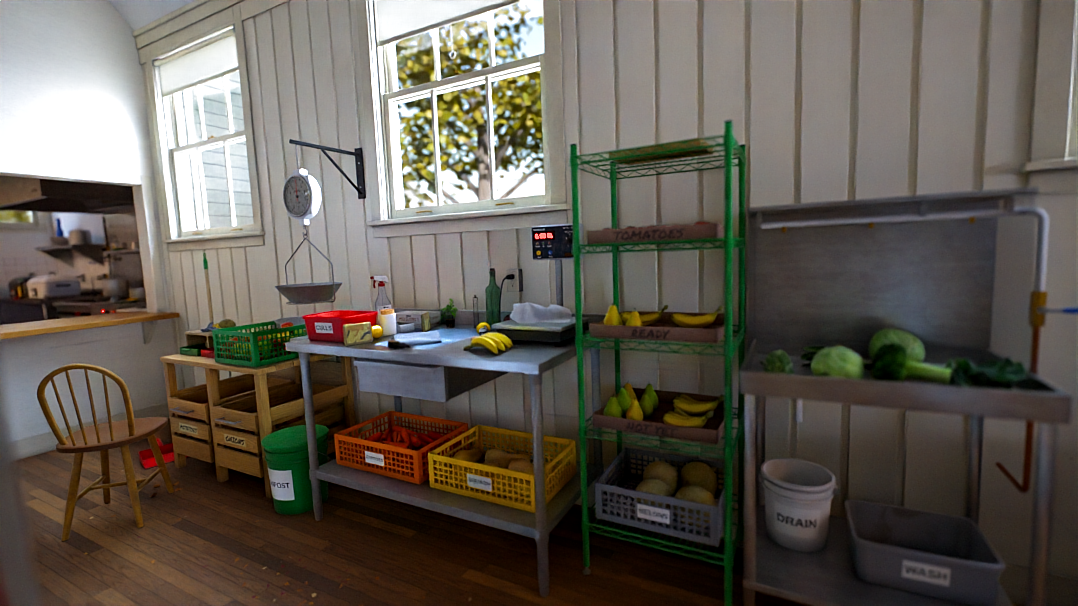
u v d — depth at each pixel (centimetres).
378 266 293.1
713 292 204.2
